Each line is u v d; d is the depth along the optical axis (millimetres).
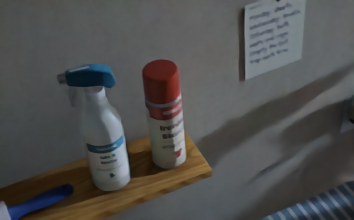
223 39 1083
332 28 1196
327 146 1461
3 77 929
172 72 949
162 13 986
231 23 1068
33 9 878
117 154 986
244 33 1095
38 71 950
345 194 1506
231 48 1107
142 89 1073
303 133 1381
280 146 1373
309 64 1235
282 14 1107
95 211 1012
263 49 1143
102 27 951
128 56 1011
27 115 996
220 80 1148
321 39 1202
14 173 1064
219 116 1213
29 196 1049
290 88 1257
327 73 1280
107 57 993
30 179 1081
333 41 1222
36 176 1086
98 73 892
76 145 1088
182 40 1042
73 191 1051
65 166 1101
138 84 1061
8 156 1034
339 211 1465
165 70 955
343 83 1328
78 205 1025
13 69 927
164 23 1001
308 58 1221
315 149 1446
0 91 942
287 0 1090
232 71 1147
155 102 968
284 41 1155
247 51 1127
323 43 1212
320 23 1171
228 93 1181
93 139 951
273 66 1186
